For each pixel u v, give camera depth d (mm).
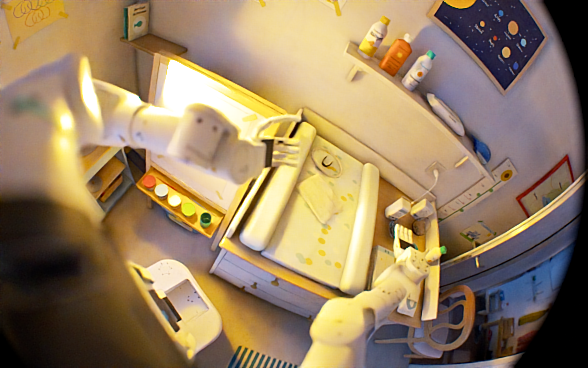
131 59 1209
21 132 61
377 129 951
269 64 960
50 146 79
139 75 1352
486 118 630
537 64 340
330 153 1006
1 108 54
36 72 114
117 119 334
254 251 663
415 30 593
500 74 479
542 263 2411
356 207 865
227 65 1048
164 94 862
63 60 133
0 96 55
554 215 411
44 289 101
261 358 1079
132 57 1207
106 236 96
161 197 1101
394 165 1025
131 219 1365
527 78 407
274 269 647
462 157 805
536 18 233
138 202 1459
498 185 749
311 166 915
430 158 904
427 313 638
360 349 233
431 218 977
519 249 744
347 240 755
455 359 1230
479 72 544
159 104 902
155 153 1098
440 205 1045
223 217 1204
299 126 1003
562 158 406
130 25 886
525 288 1246
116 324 54
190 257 1377
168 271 964
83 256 71
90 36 786
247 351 1089
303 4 711
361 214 813
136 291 93
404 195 1085
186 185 1139
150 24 1016
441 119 641
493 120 613
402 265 479
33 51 498
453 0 430
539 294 926
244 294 1344
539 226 503
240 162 377
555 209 380
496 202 818
